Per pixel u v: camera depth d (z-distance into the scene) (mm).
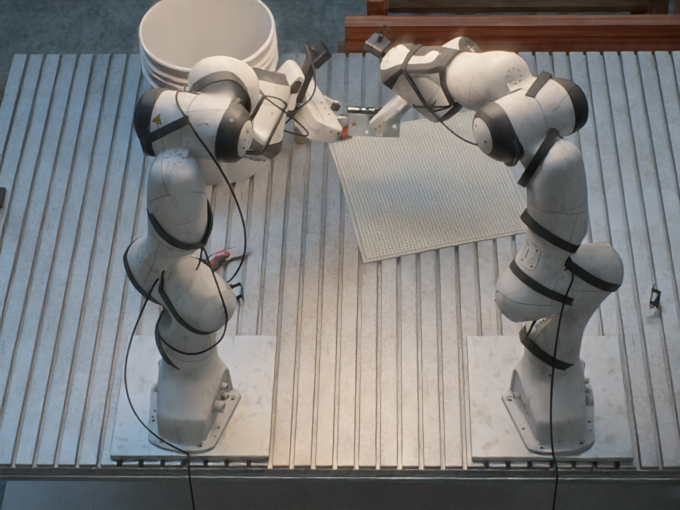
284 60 4057
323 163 3786
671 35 4439
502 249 3571
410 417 3248
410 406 3267
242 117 2846
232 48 3793
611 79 3969
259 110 3212
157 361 3352
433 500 3919
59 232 3666
